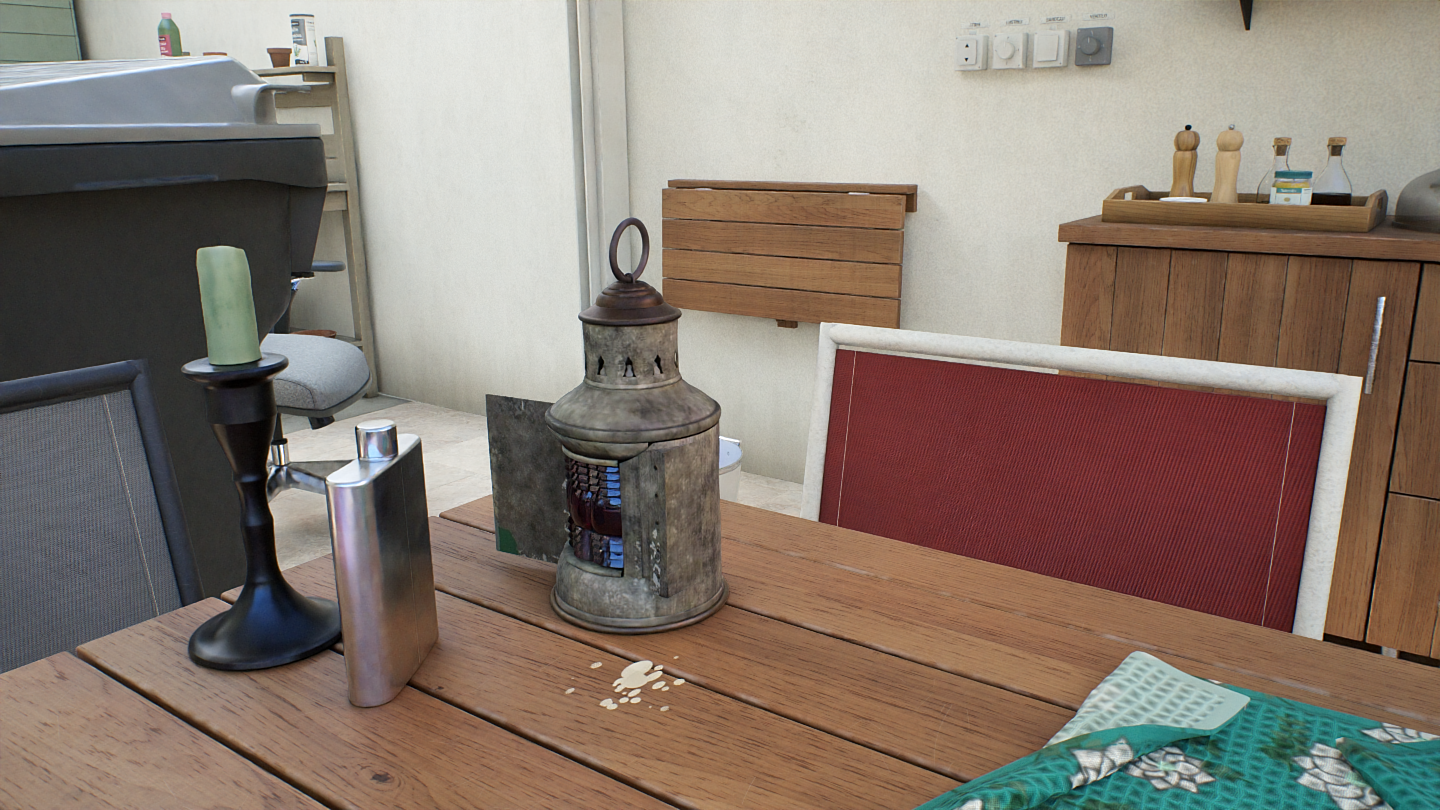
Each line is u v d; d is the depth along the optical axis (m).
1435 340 1.795
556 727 0.571
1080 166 2.550
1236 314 1.969
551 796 0.512
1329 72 2.211
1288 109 2.269
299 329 4.544
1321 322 1.890
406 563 0.614
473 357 4.022
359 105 4.103
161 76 1.436
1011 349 0.988
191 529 1.534
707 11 3.079
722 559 0.787
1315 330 1.898
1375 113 2.180
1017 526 0.998
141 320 1.410
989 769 0.528
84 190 1.253
